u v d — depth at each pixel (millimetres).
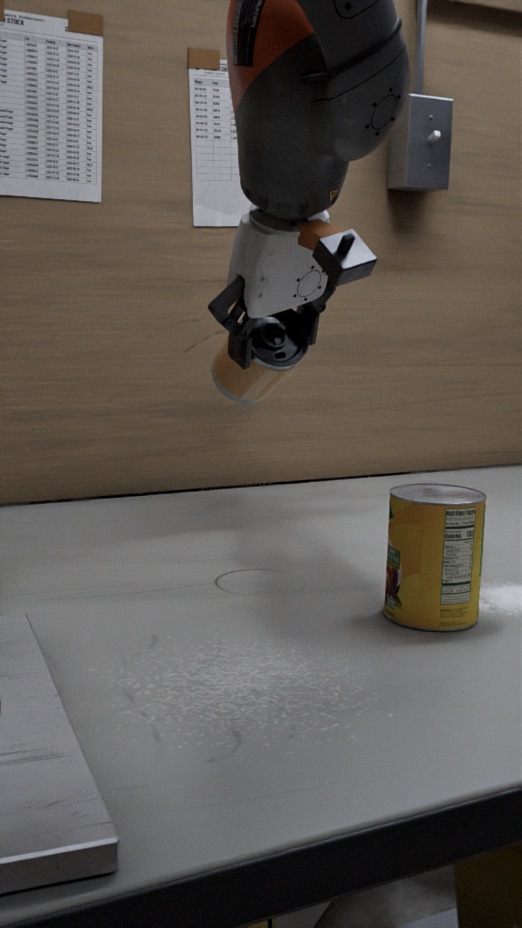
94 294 1133
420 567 740
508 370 1429
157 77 1121
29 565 896
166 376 1191
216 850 452
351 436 1326
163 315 1175
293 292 975
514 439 1457
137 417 1183
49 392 1129
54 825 436
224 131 1168
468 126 1323
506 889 1157
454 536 732
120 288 1146
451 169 1323
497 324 1405
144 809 486
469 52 1303
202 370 1211
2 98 1049
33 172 1077
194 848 453
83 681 639
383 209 1286
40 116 1070
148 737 563
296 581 865
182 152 1150
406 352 1343
